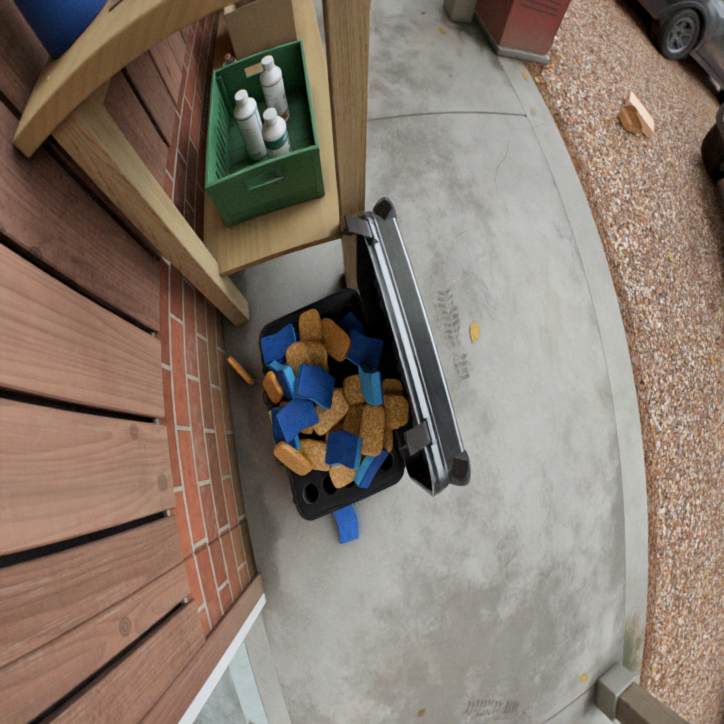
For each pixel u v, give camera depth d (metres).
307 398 0.762
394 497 0.987
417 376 0.548
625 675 0.766
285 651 0.913
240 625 0.702
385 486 0.851
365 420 0.797
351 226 0.525
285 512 0.977
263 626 0.925
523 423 1.019
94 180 0.329
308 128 0.848
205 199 0.822
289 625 0.927
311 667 0.907
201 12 0.202
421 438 0.504
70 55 0.170
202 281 0.733
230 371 1.032
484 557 0.961
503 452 1.006
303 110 0.858
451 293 1.073
